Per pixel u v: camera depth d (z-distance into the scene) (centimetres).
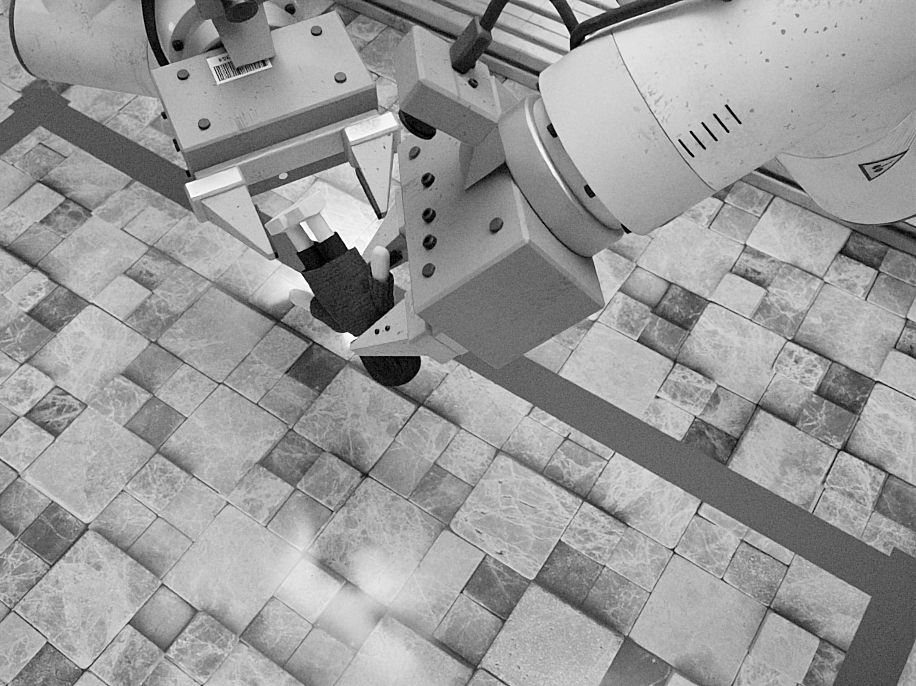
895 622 62.8
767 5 31.4
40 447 70.3
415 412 71.8
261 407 72.2
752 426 71.0
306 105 47.8
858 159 37.8
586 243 37.7
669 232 81.6
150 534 66.5
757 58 31.9
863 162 38.2
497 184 37.3
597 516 67.1
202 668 61.4
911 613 63.1
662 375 73.6
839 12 30.7
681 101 33.1
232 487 68.5
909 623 62.7
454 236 37.6
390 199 83.9
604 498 67.8
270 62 48.9
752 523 66.7
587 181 35.2
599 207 36.7
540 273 36.2
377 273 42.6
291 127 48.4
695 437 70.5
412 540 66.2
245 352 74.9
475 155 36.4
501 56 91.8
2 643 62.3
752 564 65.1
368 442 70.4
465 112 34.1
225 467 69.4
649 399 72.4
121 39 63.0
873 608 63.3
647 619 63.0
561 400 72.3
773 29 31.5
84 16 63.0
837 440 70.3
